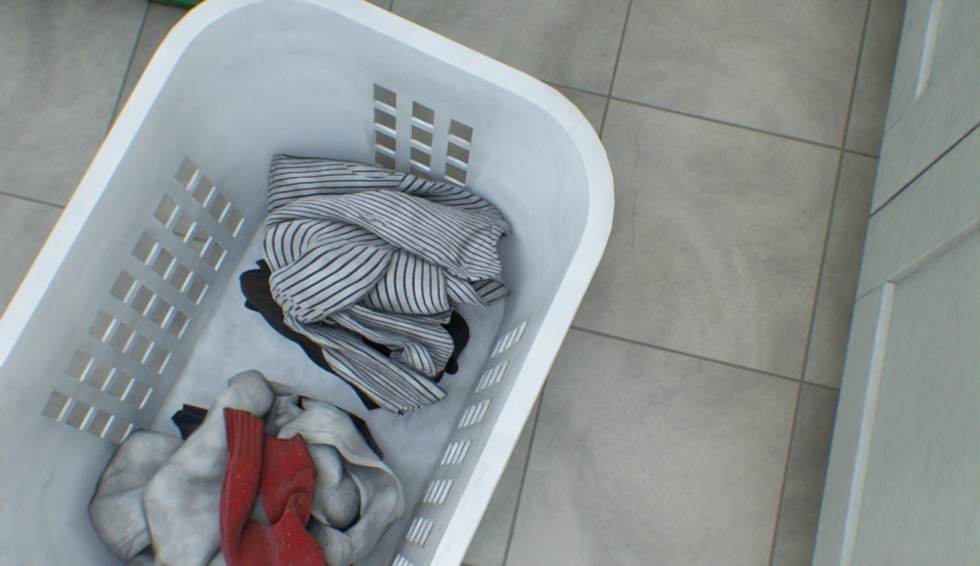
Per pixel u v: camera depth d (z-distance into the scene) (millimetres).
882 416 852
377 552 1056
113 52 1163
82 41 1165
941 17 938
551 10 1181
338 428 971
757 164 1148
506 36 1174
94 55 1162
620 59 1170
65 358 901
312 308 973
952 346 748
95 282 898
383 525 979
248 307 1095
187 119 928
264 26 921
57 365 895
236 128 1001
